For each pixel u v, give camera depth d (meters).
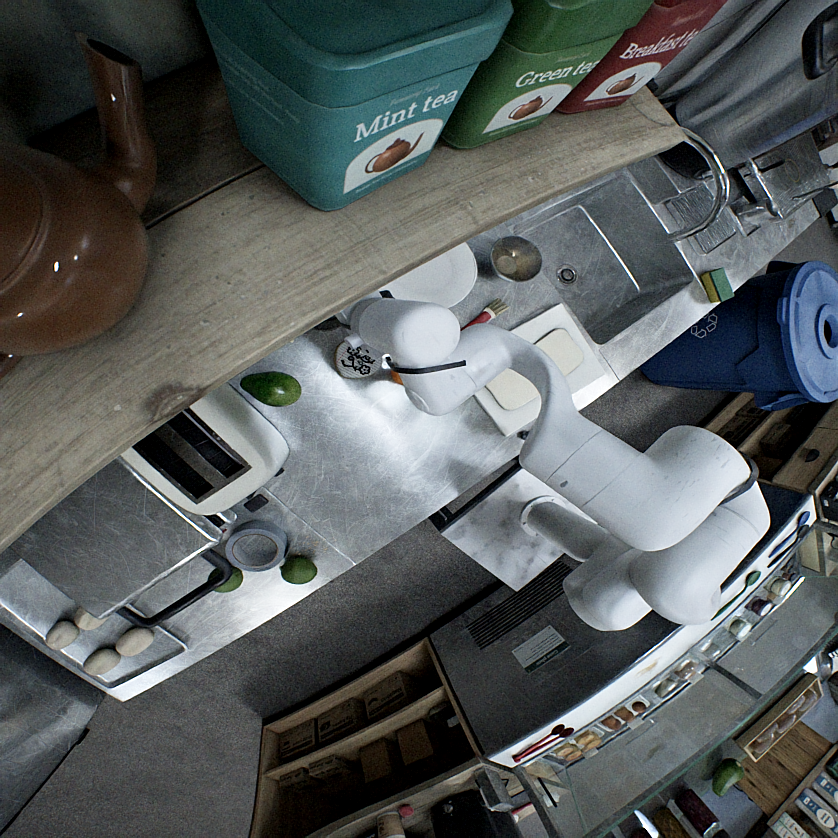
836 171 1.942
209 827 1.777
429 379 0.372
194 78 0.168
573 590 0.521
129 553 0.514
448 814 0.909
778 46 0.405
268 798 1.189
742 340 1.260
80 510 0.487
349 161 0.154
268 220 0.199
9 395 0.177
